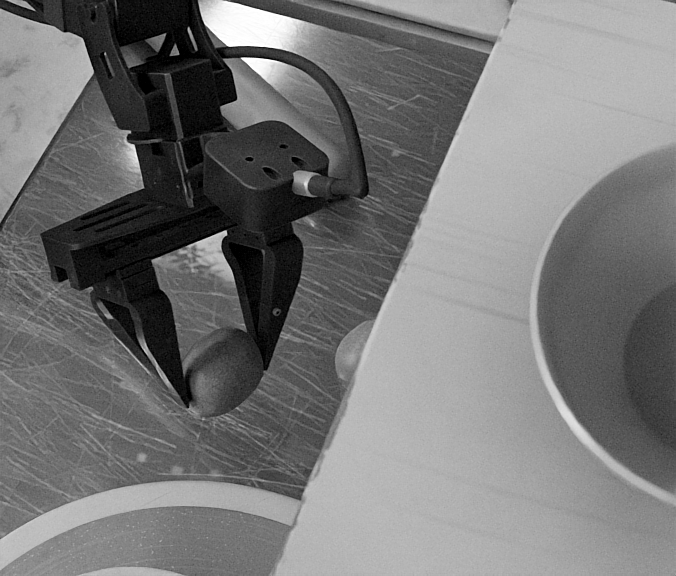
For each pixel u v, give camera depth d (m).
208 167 0.603
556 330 0.315
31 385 0.873
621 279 0.337
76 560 0.648
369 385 0.327
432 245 0.352
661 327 0.338
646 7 0.407
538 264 0.314
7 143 1.133
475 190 0.363
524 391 0.330
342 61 1.056
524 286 0.347
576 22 0.401
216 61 0.664
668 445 0.319
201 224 0.672
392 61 1.060
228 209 0.602
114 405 0.871
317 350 0.910
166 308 0.651
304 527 0.305
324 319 0.924
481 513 0.311
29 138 1.138
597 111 0.382
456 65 1.063
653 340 0.336
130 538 0.658
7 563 0.644
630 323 0.338
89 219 0.653
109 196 0.965
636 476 0.285
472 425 0.324
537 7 0.403
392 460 0.316
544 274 0.312
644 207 0.340
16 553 0.648
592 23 0.401
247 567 0.656
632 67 0.393
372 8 1.144
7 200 1.100
